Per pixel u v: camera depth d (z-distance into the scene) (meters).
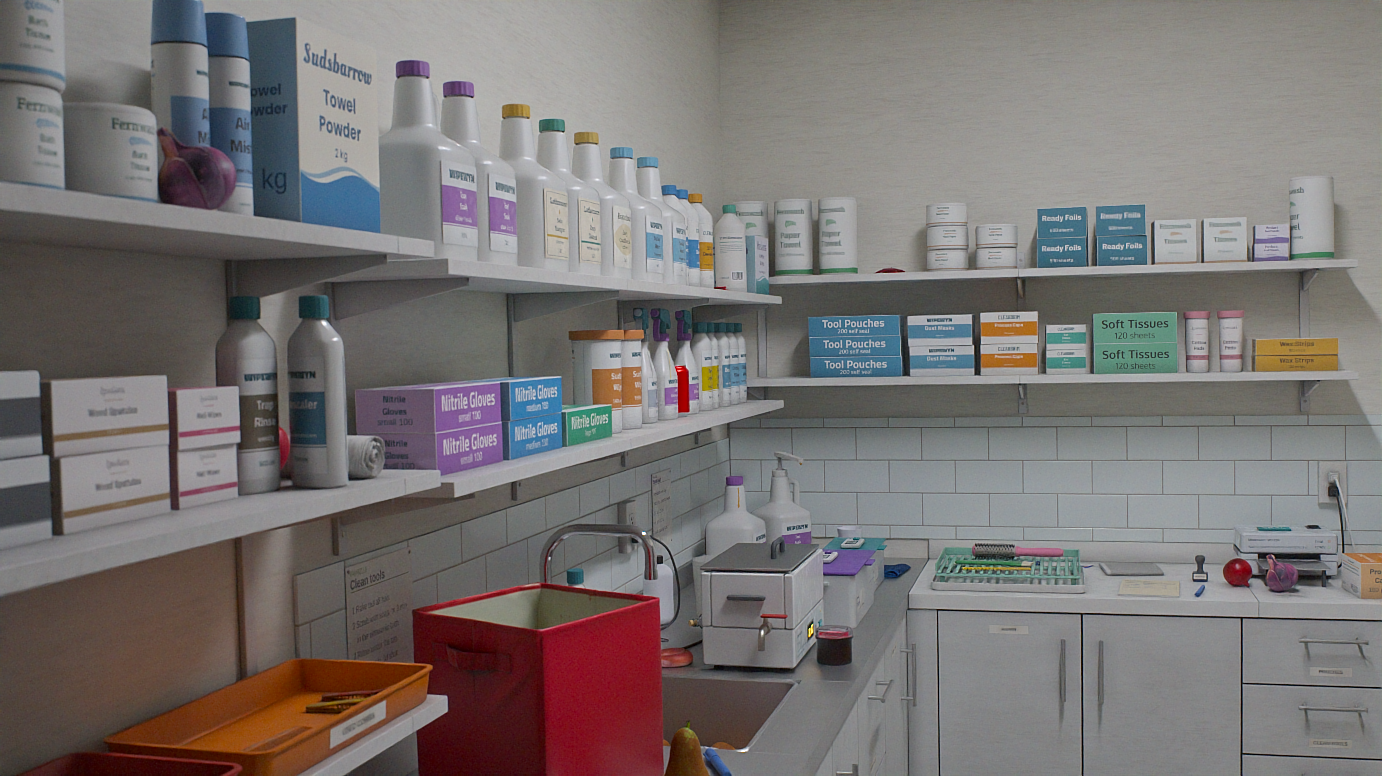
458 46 2.407
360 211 1.712
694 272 3.321
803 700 2.552
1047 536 4.035
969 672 3.552
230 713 1.672
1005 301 4.048
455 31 2.395
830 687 2.642
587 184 2.507
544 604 2.240
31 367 1.396
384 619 2.101
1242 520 3.891
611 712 1.999
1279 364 3.704
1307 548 3.623
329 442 1.574
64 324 1.444
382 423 1.901
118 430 1.299
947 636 3.563
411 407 1.889
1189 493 3.926
